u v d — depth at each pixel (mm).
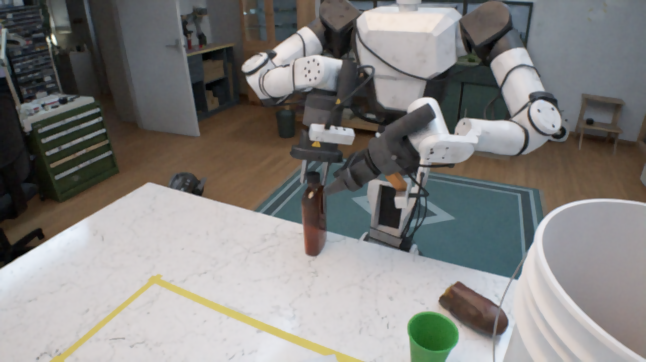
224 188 2943
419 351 557
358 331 703
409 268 860
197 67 4270
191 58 4138
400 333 694
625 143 3534
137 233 1018
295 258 908
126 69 4088
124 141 4020
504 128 718
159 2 3428
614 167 3073
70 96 3003
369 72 961
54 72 3093
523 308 398
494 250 2130
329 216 2526
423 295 781
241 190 2904
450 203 2622
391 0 3997
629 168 3048
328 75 755
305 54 996
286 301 780
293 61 806
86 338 688
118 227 1047
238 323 728
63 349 662
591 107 3564
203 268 881
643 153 3308
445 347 599
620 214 443
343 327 713
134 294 802
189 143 3870
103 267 887
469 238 2246
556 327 314
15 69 2763
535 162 3204
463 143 669
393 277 835
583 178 2904
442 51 860
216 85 4923
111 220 1082
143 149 3773
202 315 748
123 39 3838
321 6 996
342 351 663
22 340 675
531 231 2279
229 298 791
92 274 863
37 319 728
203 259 912
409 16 872
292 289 812
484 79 2962
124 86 4423
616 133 3297
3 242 2001
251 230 1020
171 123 4093
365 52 939
